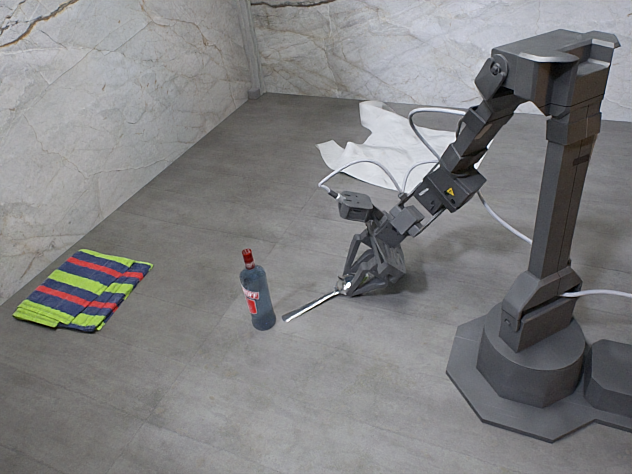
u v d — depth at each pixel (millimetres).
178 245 1003
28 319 859
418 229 752
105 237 1048
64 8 926
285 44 1464
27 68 881
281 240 984
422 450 623
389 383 704
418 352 741
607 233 909
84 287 903
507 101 524
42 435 691
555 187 503
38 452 671
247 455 640
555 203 513
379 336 772
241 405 698
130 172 1152
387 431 647
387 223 771
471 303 807
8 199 890
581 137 474
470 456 612
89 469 645
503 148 1180
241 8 1424
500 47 481
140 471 636
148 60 1143
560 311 617
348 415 671
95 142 1045
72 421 704
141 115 1153
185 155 1305
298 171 1186
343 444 639
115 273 930
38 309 869
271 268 921
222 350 779
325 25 1380
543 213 531
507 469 595
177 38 1219
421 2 1245
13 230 909
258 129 1385
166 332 820
